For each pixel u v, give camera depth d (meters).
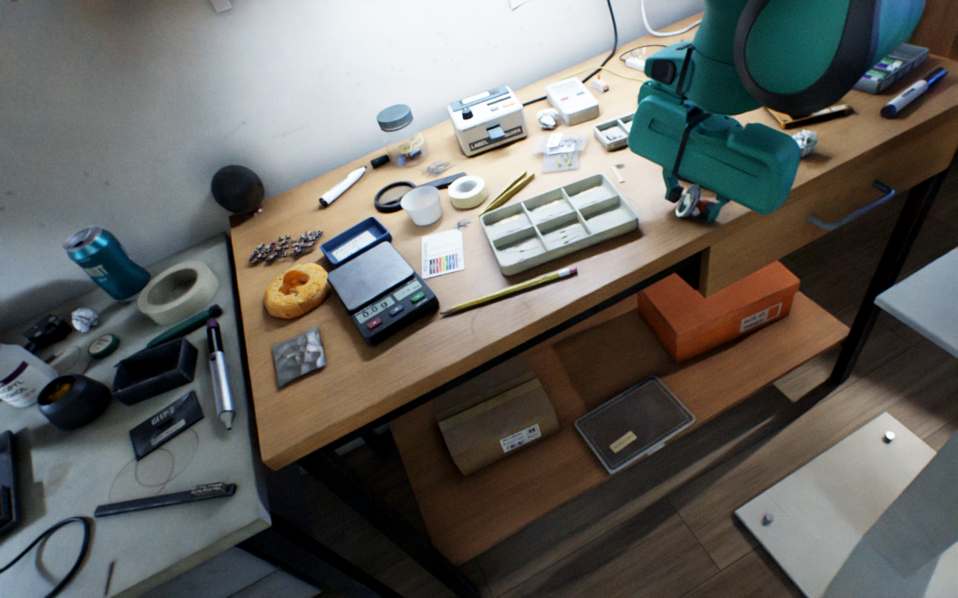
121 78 0.729
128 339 0.761
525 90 0.974
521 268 0.644
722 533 1.118
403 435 1.257
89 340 0.780
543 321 0.600
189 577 0.560
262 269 0.771
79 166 0.773
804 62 0.358
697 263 0.702
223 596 0.612
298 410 0.579
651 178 0.721
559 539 1.181
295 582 0.662
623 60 0.959
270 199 0.903
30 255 0.818
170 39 0.726
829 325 1.212
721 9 0.454
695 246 0.636
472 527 1.075
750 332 1.244
